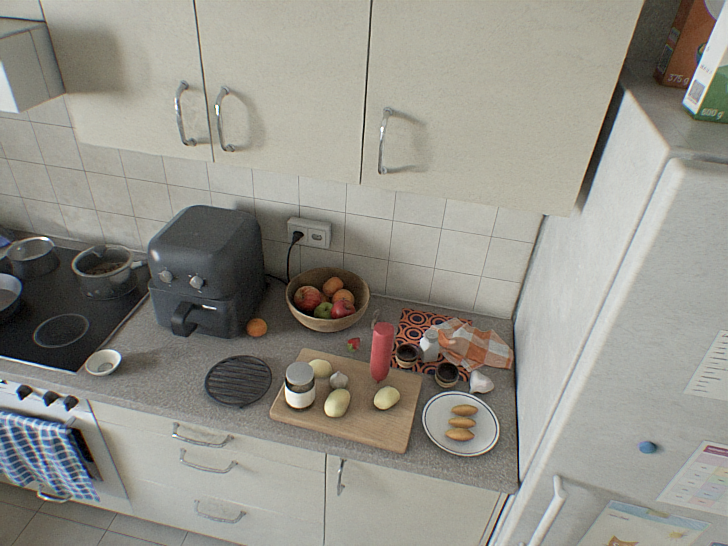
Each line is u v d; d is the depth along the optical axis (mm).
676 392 869
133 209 1736
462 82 960
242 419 1293
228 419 1290
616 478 1032
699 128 776
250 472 1467
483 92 963
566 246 1158
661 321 792
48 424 1444
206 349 1479
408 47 943
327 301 1609
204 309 1427
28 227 1891
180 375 1395
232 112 1092
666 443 945
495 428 1301
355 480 1378
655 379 862
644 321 798
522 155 1018
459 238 1540
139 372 1394
